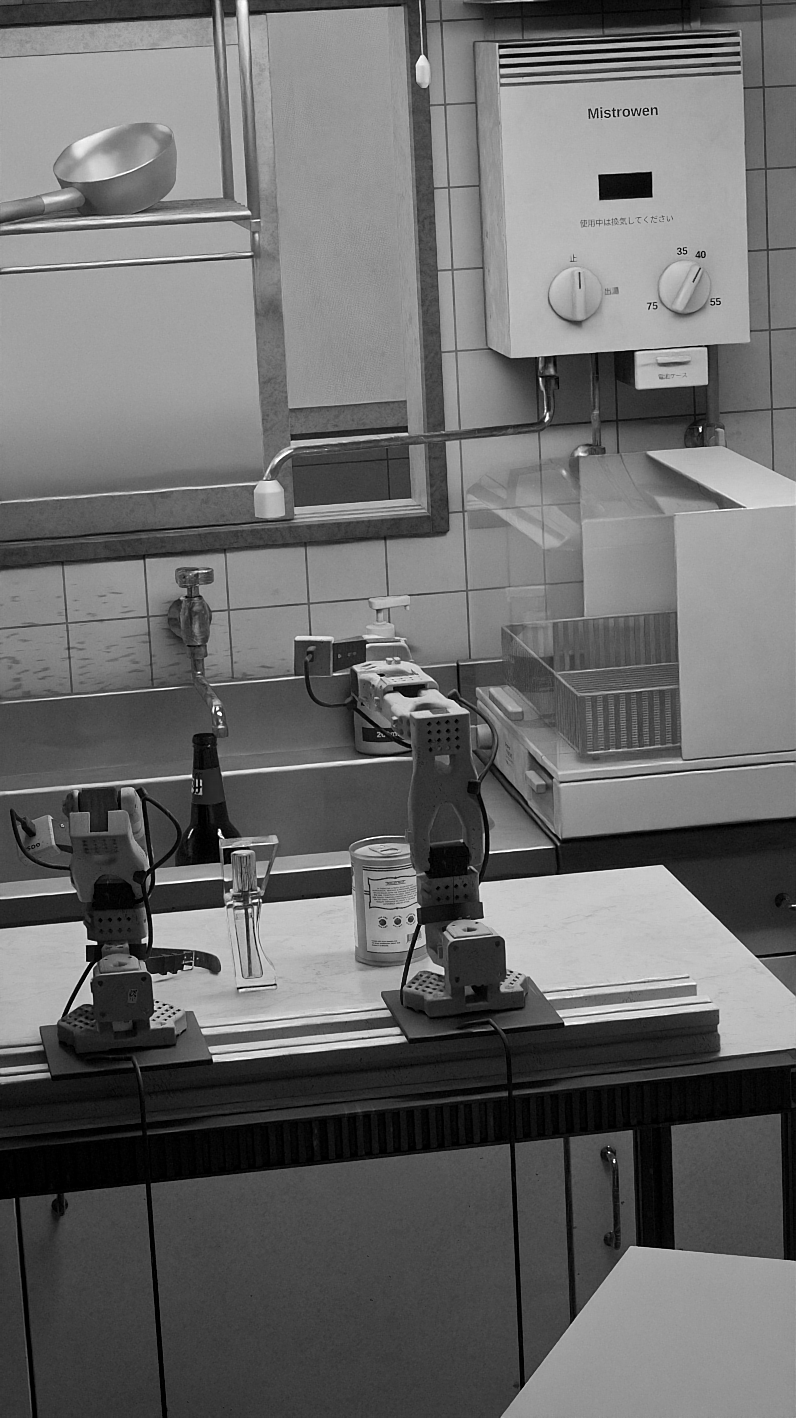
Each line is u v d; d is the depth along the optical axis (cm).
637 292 389.0
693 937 318.1
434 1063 280.3
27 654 400.0
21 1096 274.0
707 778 355.5
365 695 303.5
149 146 377.5
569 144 383.9
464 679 408.0
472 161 396.7
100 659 401.7
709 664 352.8
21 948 325.5
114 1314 360.9
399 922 313.0
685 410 408.0
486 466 405.1
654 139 385.5
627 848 358.6
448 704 292.3
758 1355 193.4
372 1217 363.8
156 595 401.2
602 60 395.5
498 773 389.3
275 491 374.3
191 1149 273.6
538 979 307.4
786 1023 291.2
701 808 356.1
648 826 355.5
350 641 305.7
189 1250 360.9
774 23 399.7
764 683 354.3
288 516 404.6
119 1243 359.3
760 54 400.2
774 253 405.8
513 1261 368.0
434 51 393.1
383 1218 364.1
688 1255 208.9
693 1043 284.0
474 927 284.0
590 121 383.7
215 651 404.0
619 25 396.4
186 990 309.4
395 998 288.8
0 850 392.7
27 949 325.1
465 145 396.2
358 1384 367.8
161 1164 273.4
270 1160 274.7
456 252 398.8
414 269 401.1
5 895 347.8
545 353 388.6
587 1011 284.5
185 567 396.4
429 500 404.6
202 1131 273.0
